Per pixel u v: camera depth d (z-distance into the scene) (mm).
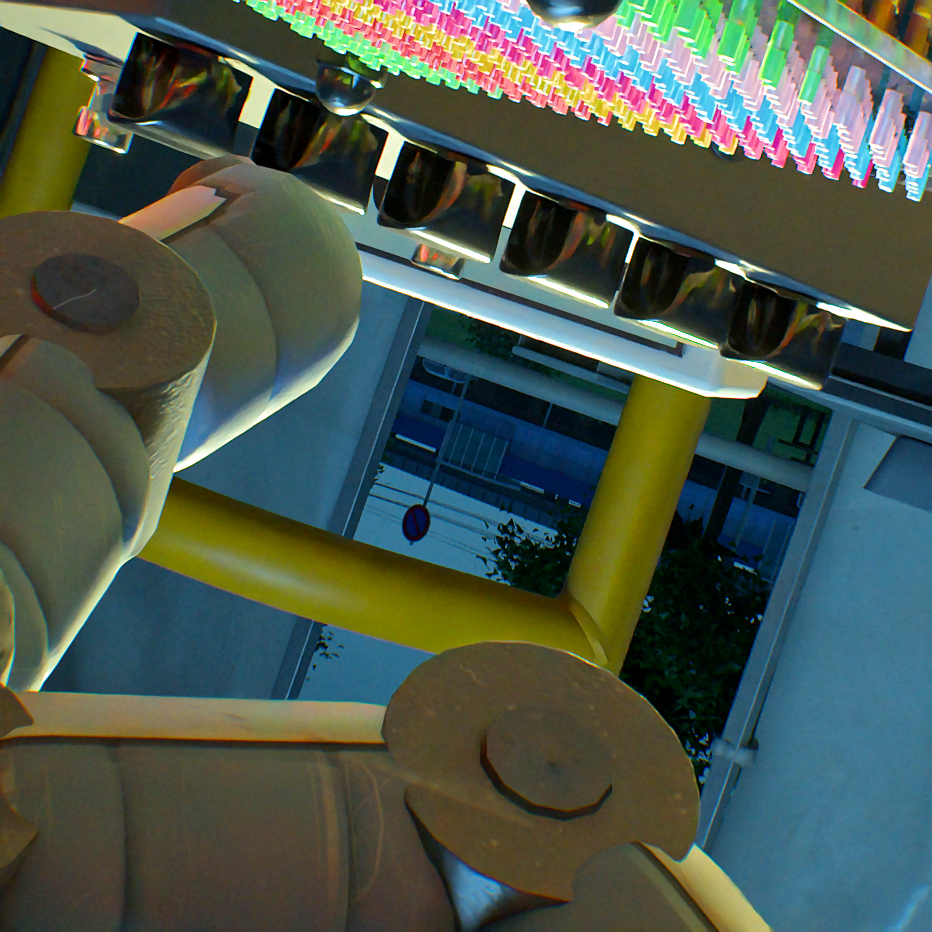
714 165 368
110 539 145
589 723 122
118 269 156
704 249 374
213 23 321
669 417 2183
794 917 2956
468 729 119
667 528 2204
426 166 362
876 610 2986
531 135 350
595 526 2191
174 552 2035
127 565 3643
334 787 113
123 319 152
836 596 3012
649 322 379
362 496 3377
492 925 113
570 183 355
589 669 126
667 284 385
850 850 2951
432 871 113
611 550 2177
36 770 108
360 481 3368
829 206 381
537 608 2146
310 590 2033
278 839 110
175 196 170
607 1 165
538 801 116
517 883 112
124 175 3808
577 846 115
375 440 3371
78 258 156
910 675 2960
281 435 3514
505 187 356
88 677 3582
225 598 3512
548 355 3038
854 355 2258
